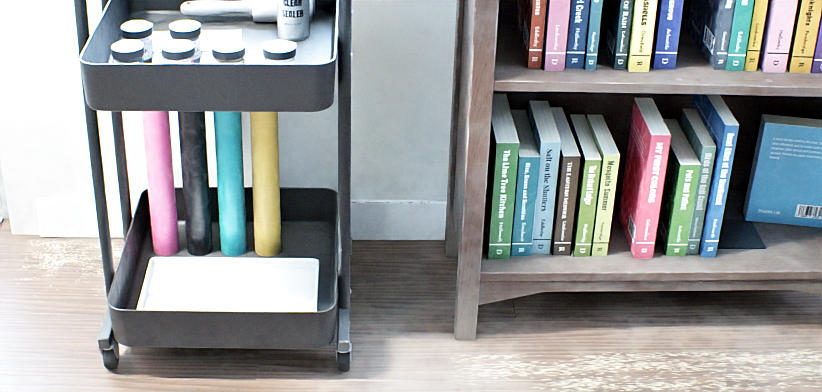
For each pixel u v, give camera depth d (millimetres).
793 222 2144
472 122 1848
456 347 2038
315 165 2264
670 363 2007
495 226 1995
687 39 1994
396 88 2189
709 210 2003
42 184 2267
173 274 2069
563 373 1980
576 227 2022
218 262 2095
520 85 1823
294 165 2262
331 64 1665
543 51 1862
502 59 1892
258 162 2040
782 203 2128
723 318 2126
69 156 2239
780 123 2054
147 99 1673
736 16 1833
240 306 1990
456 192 2165
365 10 2112
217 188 2199
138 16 2005
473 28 1773
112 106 1677
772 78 1861
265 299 2010
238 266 2096
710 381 1964
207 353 2006
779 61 1871
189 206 2080
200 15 1971
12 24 2102
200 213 2086
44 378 1929
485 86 1818
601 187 1976
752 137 2205
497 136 1935
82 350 2000
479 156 1878
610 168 1959
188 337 1880
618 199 2218
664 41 1852
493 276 1996
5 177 2257
